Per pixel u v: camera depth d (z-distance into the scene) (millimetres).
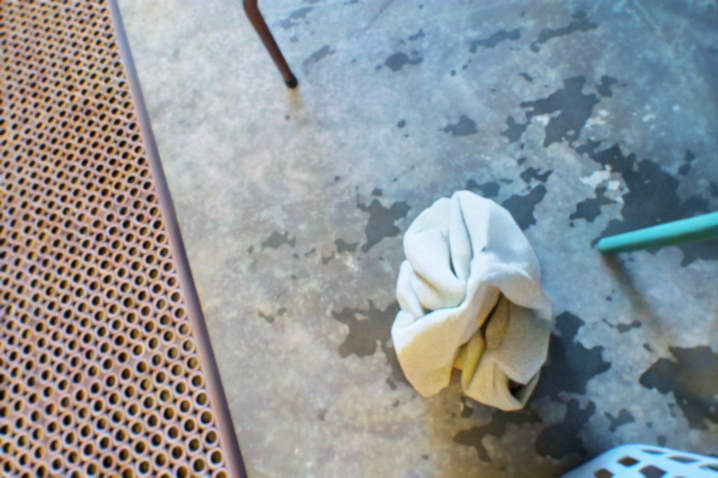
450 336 458
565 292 556
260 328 620
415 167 651
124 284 682
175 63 812
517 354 465
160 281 663
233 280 652
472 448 522
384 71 715
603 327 535
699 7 642
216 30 818
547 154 617
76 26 885
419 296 517
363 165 669
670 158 582
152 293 659
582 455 499
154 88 803
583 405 514
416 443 536
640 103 614
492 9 712
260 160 709
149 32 851
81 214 738
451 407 541
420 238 544
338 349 590
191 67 801
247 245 665
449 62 696
